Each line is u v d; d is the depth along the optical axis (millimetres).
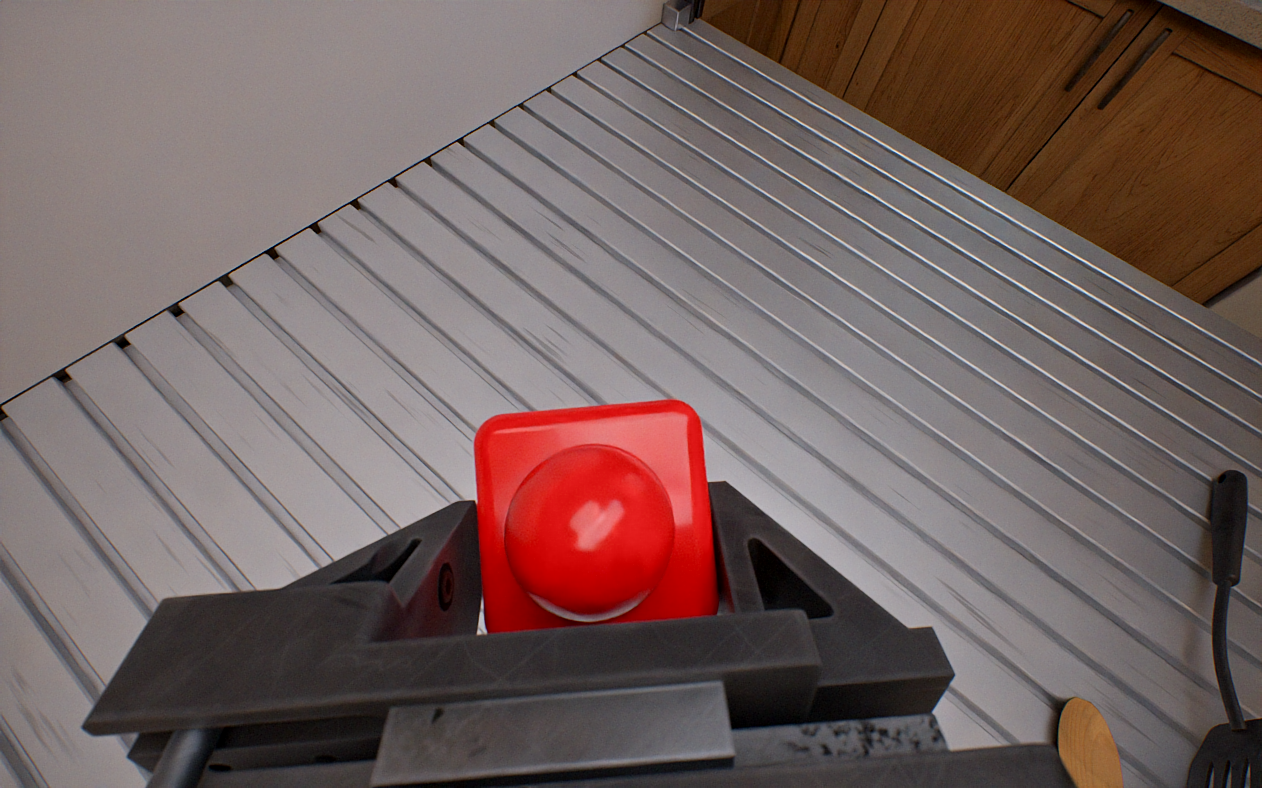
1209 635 460
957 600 453
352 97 516
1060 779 58
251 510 429
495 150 643
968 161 1273
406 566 97
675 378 524
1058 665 437
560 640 72
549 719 68
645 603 113
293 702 68
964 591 457
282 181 514
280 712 69
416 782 63
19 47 337
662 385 519
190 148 440
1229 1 849
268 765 78
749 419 511
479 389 498
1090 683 433
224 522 423
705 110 717
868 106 1348
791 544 112
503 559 114
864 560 460
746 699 74
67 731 355
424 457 463
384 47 511
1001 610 452
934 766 60
